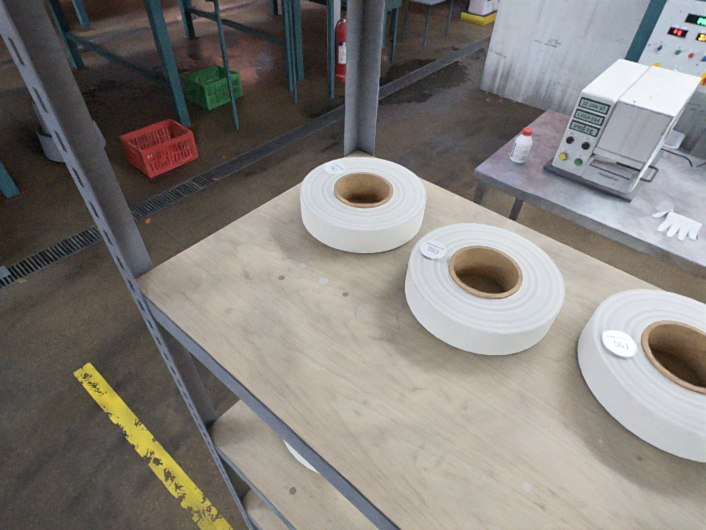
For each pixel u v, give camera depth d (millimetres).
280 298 524
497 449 402
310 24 5686
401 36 5457
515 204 2318
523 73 4017
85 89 4078
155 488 1636
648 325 455
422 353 474
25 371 1967
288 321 500
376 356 470
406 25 5785
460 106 4072
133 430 1790
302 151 3405
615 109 1399
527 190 1535
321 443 401
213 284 537
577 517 363
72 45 4255
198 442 1763
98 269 2432
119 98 3966
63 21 4109
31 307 2227
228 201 2916
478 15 5859
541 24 3709
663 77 1523
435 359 470
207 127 3632
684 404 394
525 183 1566
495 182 1599
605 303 479
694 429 378
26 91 4009
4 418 1809
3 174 2759
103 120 3661
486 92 4313
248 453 808
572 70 3741
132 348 2071
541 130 1861
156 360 2029
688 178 1625
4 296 2273
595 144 1494
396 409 427
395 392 440
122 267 498
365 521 734
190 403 719
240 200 2928
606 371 420
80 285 2344
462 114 3954
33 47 354
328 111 3912
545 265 519
